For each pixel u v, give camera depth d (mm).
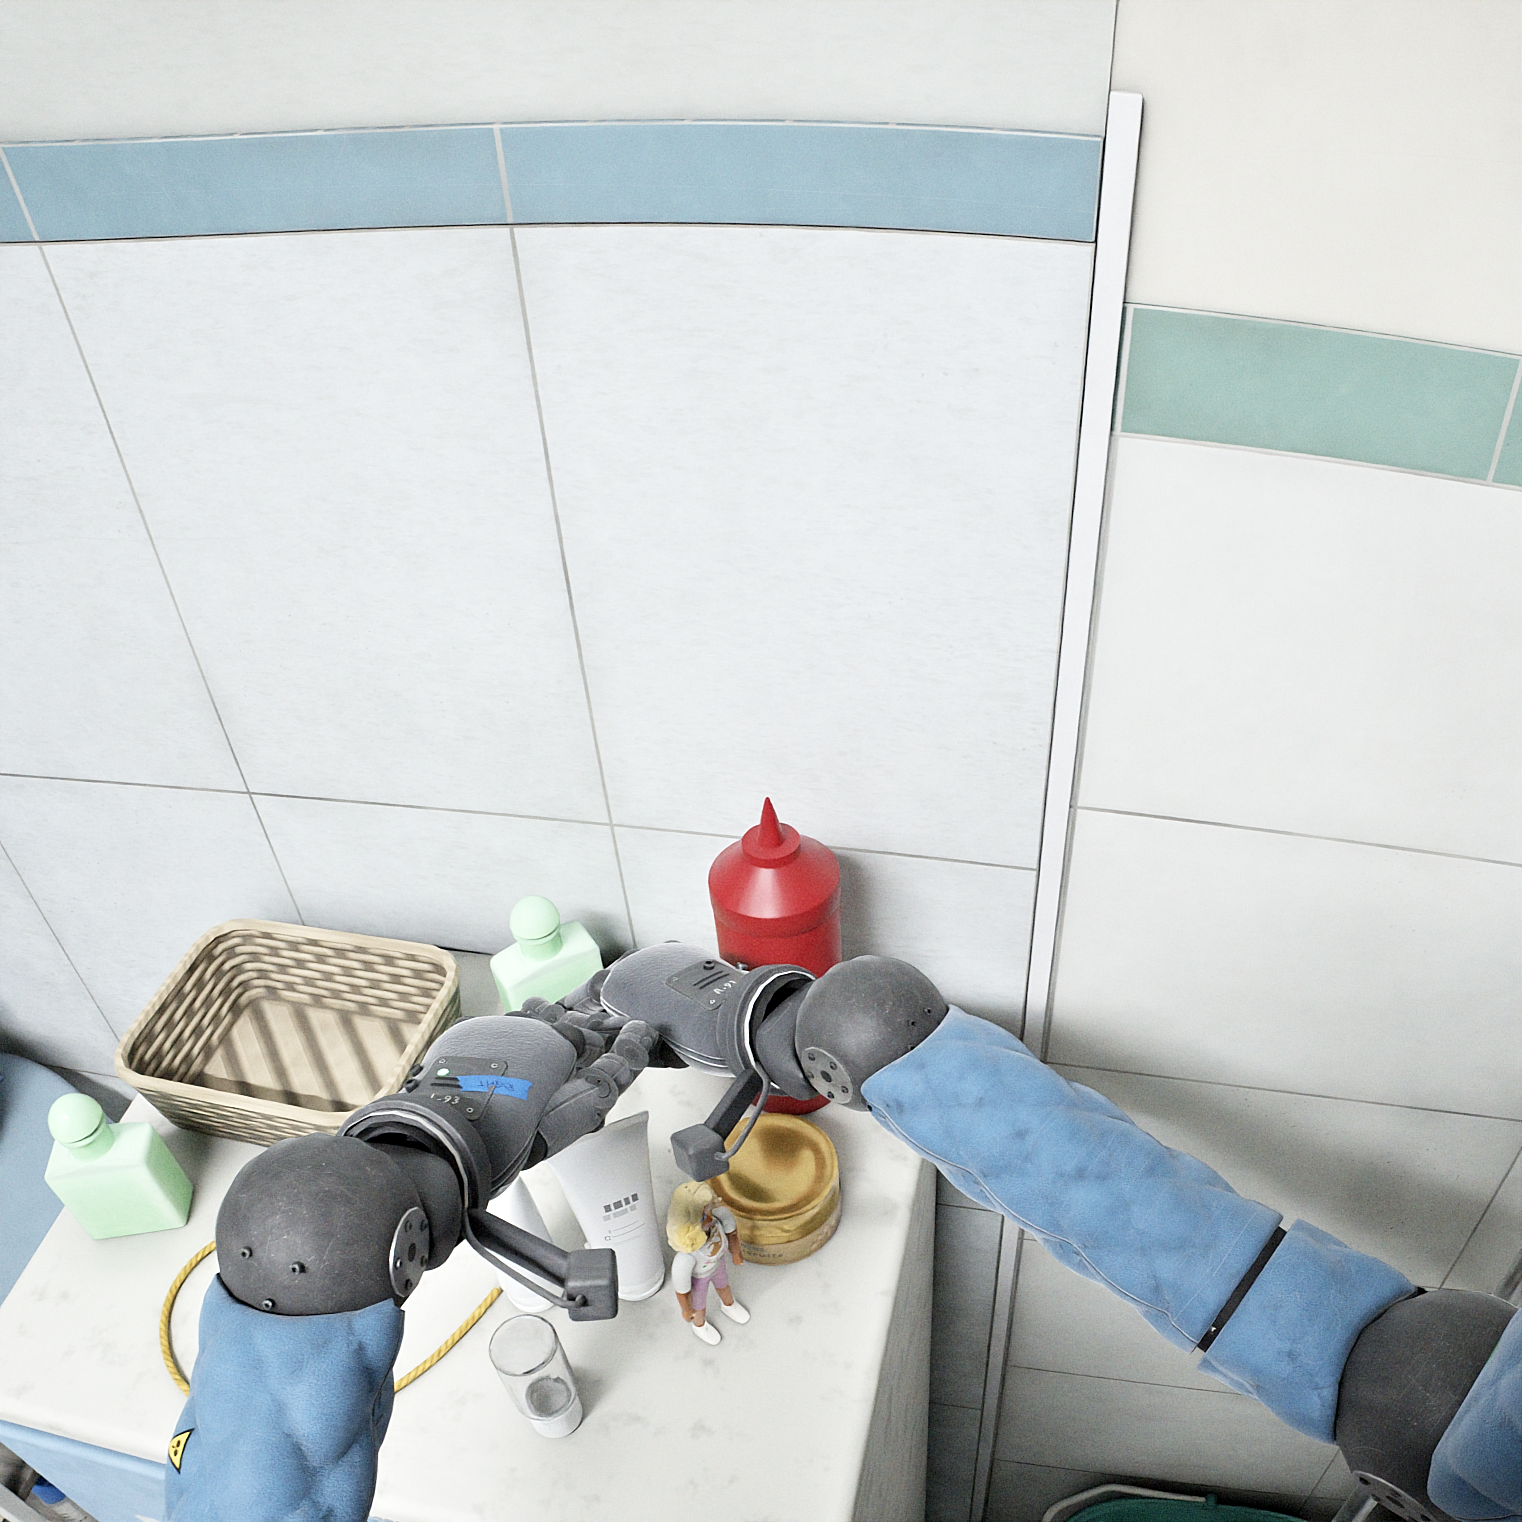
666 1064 664
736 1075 630
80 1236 787
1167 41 502
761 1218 761
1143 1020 960
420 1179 448
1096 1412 1431
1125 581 705
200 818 934
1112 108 519
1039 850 847
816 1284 789
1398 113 508
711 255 592
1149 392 623
